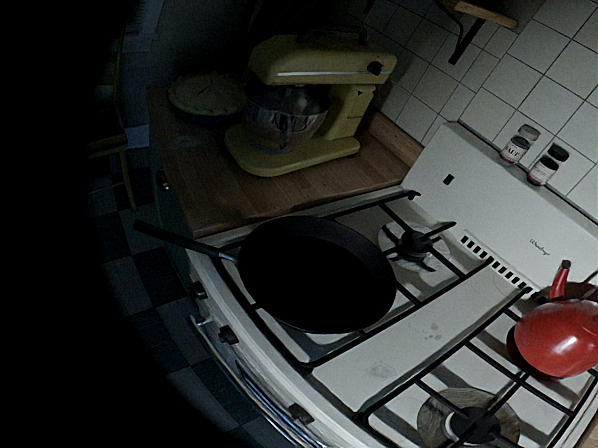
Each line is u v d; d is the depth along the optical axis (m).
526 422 0.502
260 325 0.417
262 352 0.395
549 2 0.743
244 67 1.284
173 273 1.017
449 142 0.861
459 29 0.864
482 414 0.470
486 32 0.832
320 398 0.379
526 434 0.475
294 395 0.374
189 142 0.619
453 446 0.380
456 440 0.418
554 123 0.805
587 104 0.760
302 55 0.574
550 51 0.771
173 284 0.979
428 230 0.864
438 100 0.937
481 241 0.864
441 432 0.423
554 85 0.786
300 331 0.477
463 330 0.653
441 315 0.662
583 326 0.586
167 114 0.630
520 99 0.831
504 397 0.509
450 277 0.768
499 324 0.709
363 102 0.840
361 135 1.023
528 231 0.807
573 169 0.807
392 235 0.791
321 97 0.773
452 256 0.830
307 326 0.459
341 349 0.462
